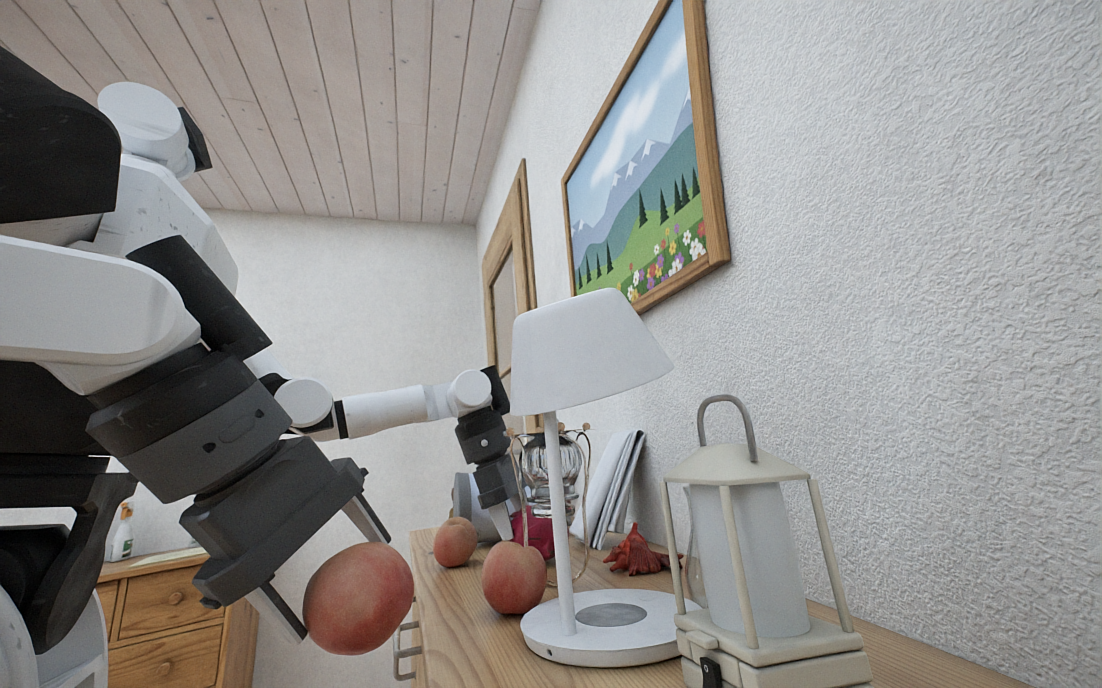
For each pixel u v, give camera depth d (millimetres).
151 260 399
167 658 2083
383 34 1812
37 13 1769
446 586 844
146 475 383
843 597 419
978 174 488
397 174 2614
